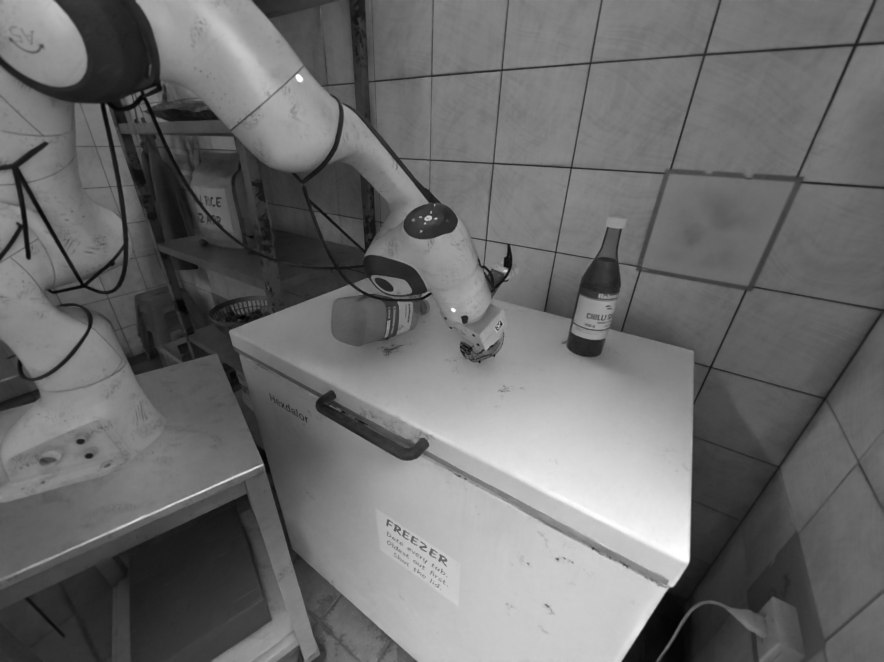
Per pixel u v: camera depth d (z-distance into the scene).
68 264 0.466
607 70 0.718
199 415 0.676
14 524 0.473
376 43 0.973
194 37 0.314
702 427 0.873
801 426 0.758
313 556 1.062
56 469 0.536
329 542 0.940
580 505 0.417
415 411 0.558
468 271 0.495
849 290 0.641
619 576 0.427
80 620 1.007
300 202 1.396
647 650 0.982
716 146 0.670
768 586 0.694
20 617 1.005
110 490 0.525
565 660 0.552
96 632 0.982
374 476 0.669
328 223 1.351
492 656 0.678
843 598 0.504
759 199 0.663
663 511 0.412
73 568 0.460
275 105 0.356
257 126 0.365
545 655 0.577
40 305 0.455
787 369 0.735
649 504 0.420
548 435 0.518
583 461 0.476
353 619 1.033
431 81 0.931
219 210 1.177
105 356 0.535
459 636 0.724
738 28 0.598
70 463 0.542
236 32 0.321
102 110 0.362
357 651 0.966
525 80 0.807
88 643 0.960
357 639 0.990
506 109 0.853
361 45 0.962
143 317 2.075
